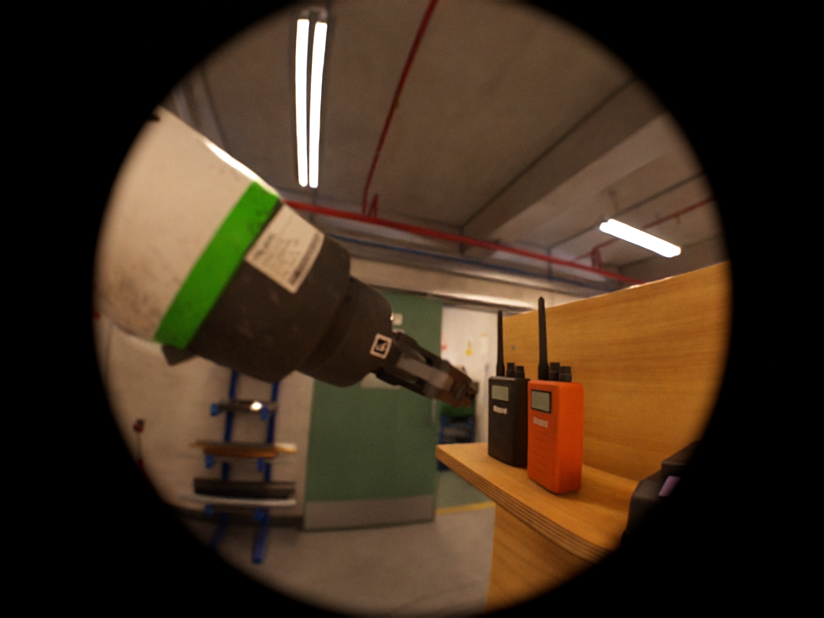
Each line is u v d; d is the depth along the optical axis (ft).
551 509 0.715
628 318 1.010
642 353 0.939
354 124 6.128
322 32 3.068
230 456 5.903
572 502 0.750
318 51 3.329
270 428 7.169
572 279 12.098
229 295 0.375
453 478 11.506
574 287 12.046
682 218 8.424
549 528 0.654
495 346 13.192
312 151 5.329
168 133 0.322
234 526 6.420
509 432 1.127
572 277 12.122
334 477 7.371
